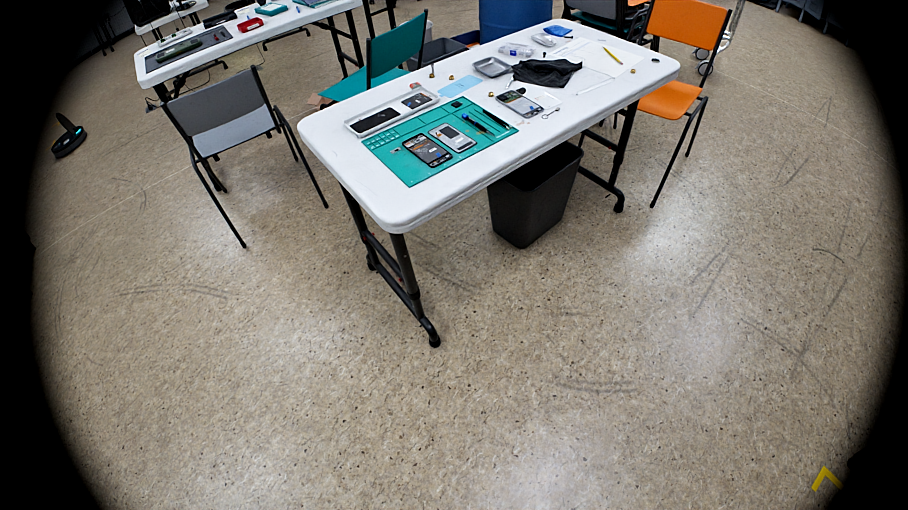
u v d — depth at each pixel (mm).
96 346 1549
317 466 1224
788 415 1205
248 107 1500
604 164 2094
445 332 1511
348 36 2248
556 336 1471
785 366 1316
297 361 1470
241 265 1799
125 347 1542
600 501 1111
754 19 3473
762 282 1553
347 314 1592
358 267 1746
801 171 1984
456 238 1820
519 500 1131
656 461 1167
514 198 1510
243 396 1388
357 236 1869
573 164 1547
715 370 1336
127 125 2861
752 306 1486
